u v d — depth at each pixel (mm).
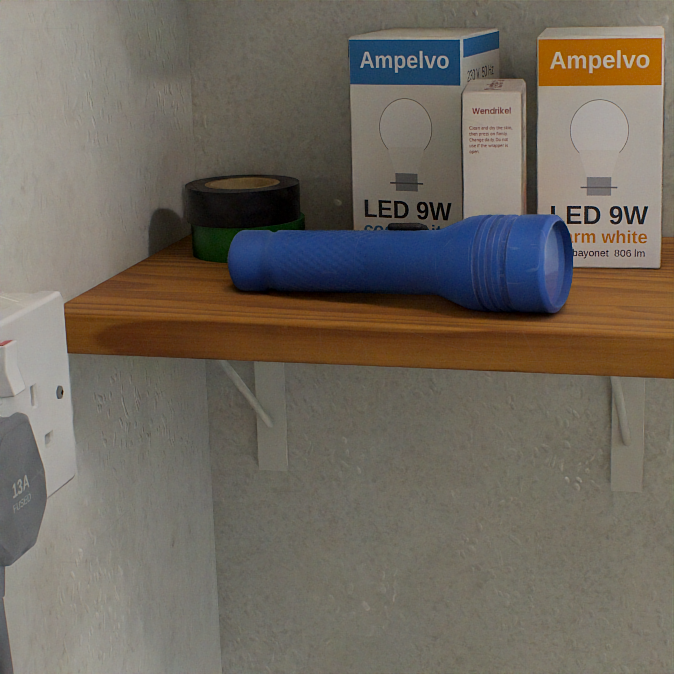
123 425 860
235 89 933
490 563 966
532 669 976
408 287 737
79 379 802
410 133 824
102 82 816
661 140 790
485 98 744
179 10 917
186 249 893
